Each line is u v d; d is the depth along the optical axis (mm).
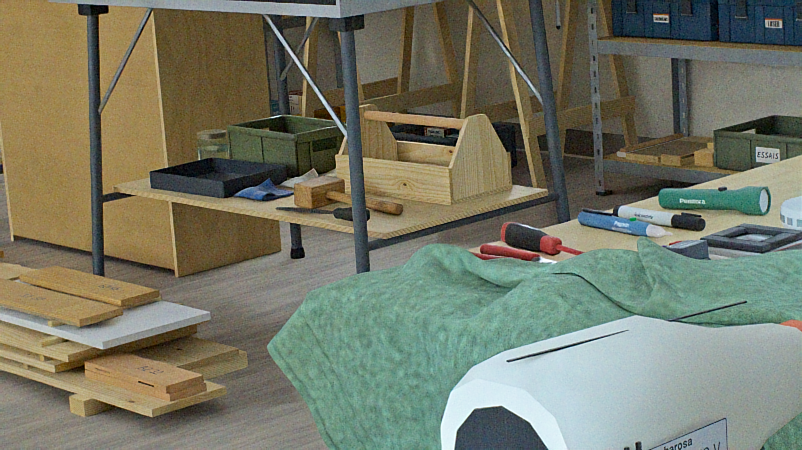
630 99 6622
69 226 5951
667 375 887
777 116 6110
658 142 6359
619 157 6254
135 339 4436
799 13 5655
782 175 2540
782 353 972
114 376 4363
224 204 4903
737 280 1908
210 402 4387
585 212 2325
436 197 4736
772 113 6281
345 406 2077
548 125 4817
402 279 2050
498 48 7134
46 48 5852
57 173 5943
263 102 5713
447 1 7282
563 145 6913
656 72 6604
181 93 5511
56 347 4476
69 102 5817
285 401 4356
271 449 4039
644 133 6696
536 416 855
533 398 854
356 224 4416
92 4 5061
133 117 5585
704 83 6462
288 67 5521
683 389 891
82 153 5818
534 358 879
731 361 922
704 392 899
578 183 6496
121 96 5609
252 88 5680
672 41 6010
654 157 6133
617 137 6790
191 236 5591
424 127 7018
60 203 5964
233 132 5334
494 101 7202
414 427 2011
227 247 5684
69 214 5938
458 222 4625
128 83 5570
